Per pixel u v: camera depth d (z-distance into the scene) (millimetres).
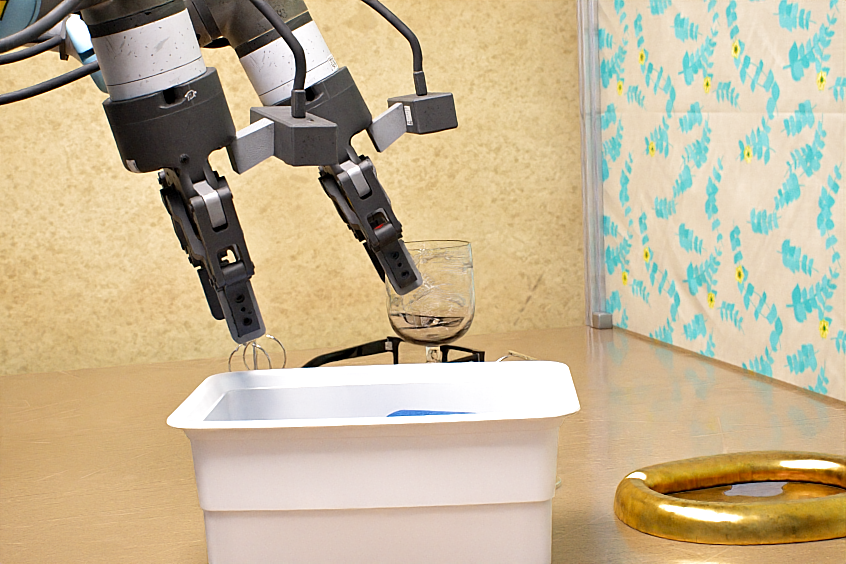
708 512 965
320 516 892
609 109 1796
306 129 950
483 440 880
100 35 946
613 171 1798
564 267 1892
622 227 1784
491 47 1839
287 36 980
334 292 1823
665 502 985
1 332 1732
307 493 888
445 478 883
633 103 1729
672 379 1501
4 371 1737
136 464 1240
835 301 1350
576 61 1868
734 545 957
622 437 1263
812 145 1368
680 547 958
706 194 1573
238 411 1034
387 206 1111
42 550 1009
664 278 1685
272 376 1038
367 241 1144
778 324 1450
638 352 1660
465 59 1833
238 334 987
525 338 1785
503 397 1030
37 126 1718
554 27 1856
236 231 945
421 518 890
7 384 1626
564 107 1870
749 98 1472
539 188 1873
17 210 1722
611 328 1832
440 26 1821
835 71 1322
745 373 1516
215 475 892
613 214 1807
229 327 985
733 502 1039
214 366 1684
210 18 1113
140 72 945
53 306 1743
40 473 1223
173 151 953
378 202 1109
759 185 1465
